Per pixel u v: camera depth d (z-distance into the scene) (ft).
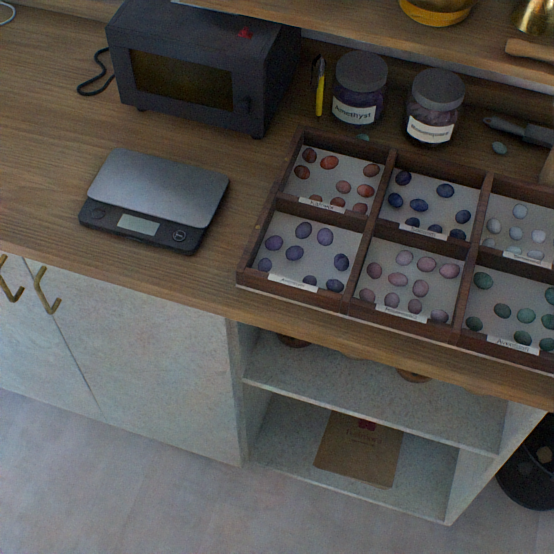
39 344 4.825
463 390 4.308
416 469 5.598
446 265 3.417
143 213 3.584
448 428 4.179
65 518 5.719
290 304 3.376
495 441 4.137
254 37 3.468
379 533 5.678
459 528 5.697
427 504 5.451
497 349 3.143
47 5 4.483
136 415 5.395
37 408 6.221
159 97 3.793
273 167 3.822
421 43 3.235
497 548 5.611
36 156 3.857
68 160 3.842
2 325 4.762
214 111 3.749
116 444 6.057
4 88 4.139
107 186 3.654
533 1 3.188
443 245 3.434
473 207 3.665
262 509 5.777
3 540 5.616
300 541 5.643
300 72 4.215
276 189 3.565
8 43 4.352
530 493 5.459
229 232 3.594
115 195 3.623
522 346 3.109
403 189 3.724
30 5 4.527
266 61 3.423
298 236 3.517
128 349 4.383
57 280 3.910
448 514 5.279
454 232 3.526
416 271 3.455
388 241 3.547
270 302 3.381
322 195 3.698
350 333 3.296
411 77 4.057
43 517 5.720
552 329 3.264
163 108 3.855
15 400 6.258
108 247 3.541
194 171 3.709
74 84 4.155
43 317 4.409
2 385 5.926
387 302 3.317
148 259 3.505
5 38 4.377
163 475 5.919
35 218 3.634
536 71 3.149
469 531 5.684
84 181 3.764
